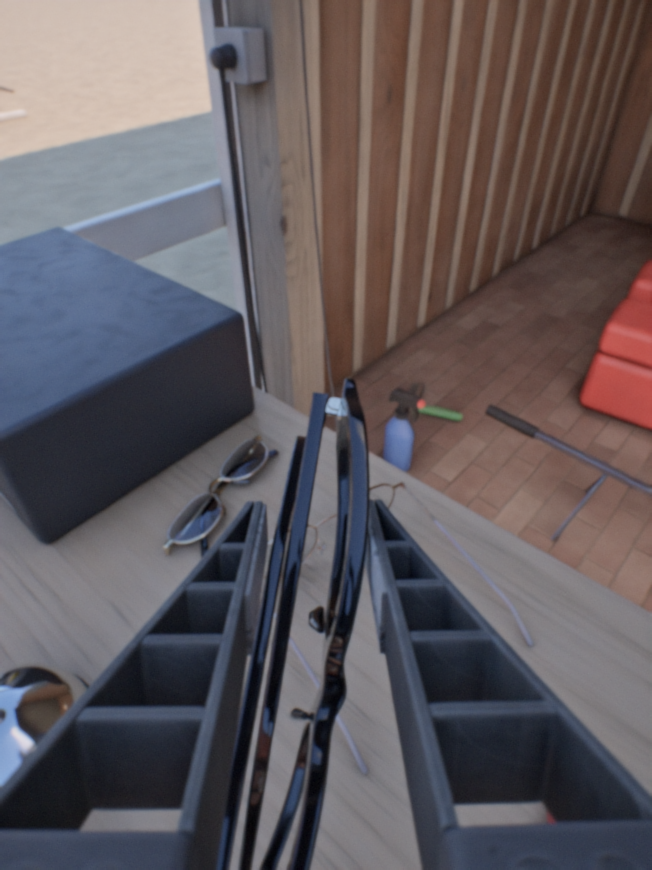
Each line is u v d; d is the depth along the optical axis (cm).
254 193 115.2
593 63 219.6
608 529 134.1
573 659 34.2
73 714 7.2
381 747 30.6
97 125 479.9
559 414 167.7
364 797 28.7
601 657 34.2
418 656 8.8
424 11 134.3
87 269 53.2
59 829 7.0
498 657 8.5
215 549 11.5
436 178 169.5
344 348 173.8
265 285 128.3
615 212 289.8
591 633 35.5
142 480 45.7
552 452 155.1
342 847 27.1
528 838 5.6
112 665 8.1
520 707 7.3
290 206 113.1
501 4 156.5
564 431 161.7
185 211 118.1
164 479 46.7
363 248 157.1
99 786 7.5
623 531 133.5
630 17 227.2
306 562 40.1
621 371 154.9
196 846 5.8
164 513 43.9
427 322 209.0
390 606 9.6
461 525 42.4
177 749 7.3
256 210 117.5
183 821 5.8
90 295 49.0
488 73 166.9
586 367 186.3
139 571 39.7
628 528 134.2
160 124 476.8
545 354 192.7
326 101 123.6
